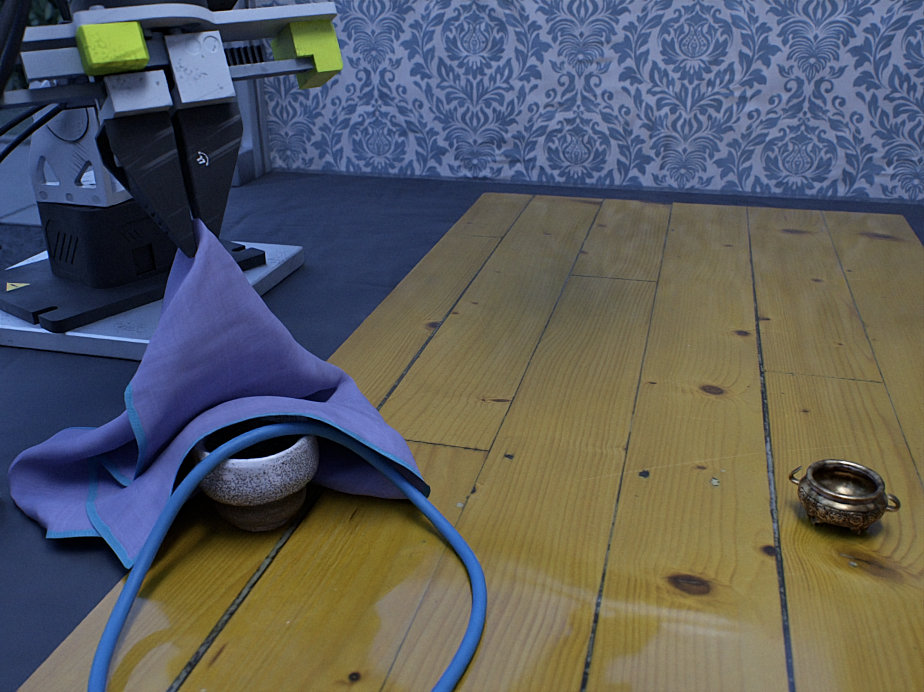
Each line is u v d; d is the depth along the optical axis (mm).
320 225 863
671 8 892
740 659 334
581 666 332
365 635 348
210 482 386
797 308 651
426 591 372
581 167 978
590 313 647
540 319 638
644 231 829
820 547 395
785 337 604
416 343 602
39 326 599
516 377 553
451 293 688
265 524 401
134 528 389
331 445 463
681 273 723
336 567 387
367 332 620
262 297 688
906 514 417
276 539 405
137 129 365
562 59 938
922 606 360
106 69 346
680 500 430
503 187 989
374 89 1002
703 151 939
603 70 932
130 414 382
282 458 385
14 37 300
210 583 378
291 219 883
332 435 402
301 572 384
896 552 392
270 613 360
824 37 868
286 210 913
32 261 723
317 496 437
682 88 919
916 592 368
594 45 924
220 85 371
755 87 901
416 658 337
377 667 333
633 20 905
